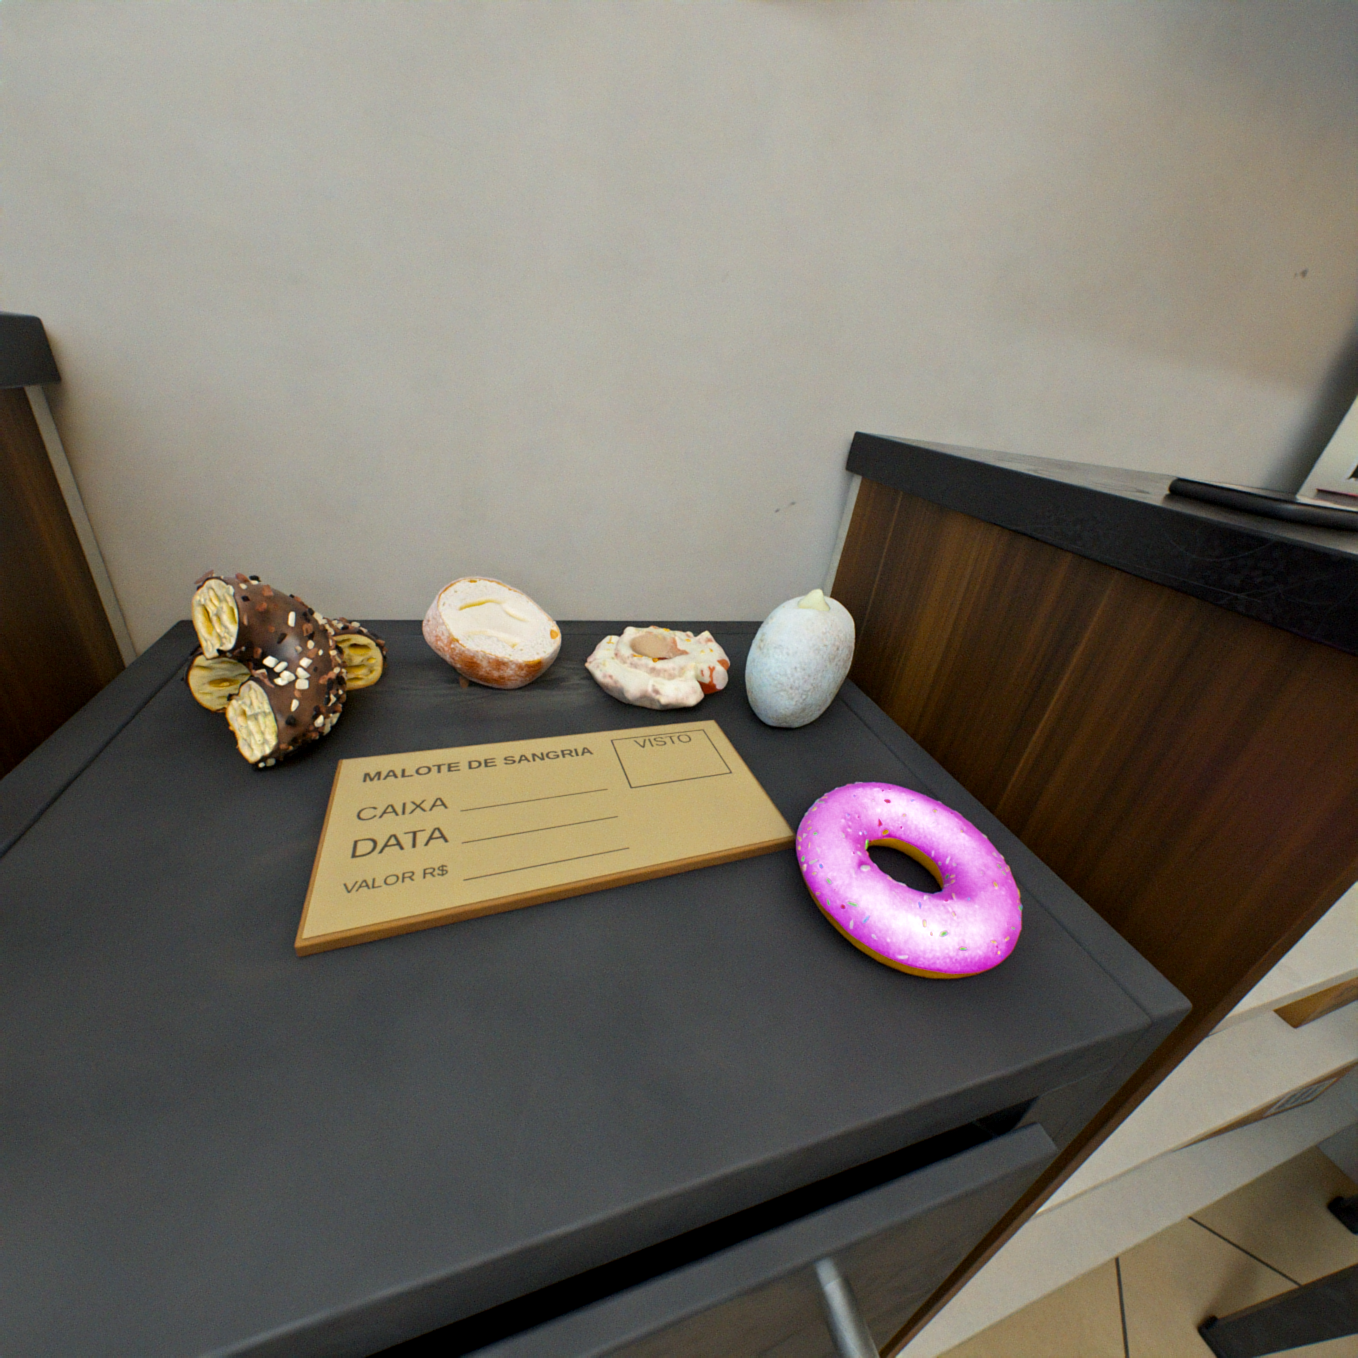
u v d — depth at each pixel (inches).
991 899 8.00
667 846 9.09
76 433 11.81
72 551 11.94
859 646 17.59
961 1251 8.65
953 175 14.65
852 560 17.85
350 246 11.74
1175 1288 27.36
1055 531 10.96
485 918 7.77
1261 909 8.39
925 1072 6.80
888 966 8.01
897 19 12.75
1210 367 20.30
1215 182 16.98
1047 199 15.68
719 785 10.64
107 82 9.78
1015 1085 7.23
